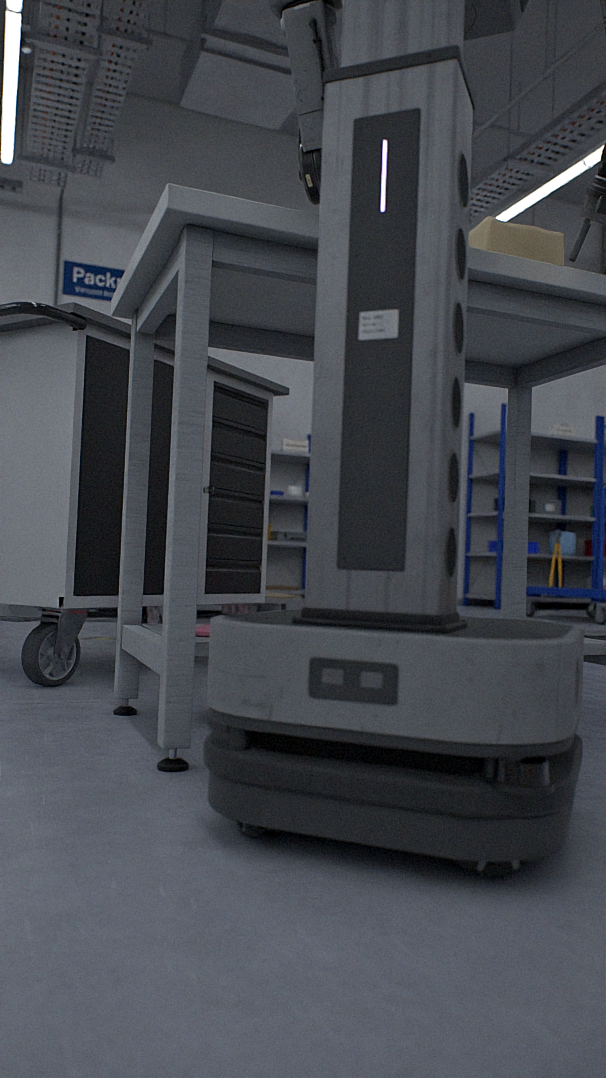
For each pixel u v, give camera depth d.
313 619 0.931
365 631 0.874
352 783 0.861
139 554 1.718
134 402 1.720
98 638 3.343
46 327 2.097
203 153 7.493
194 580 1.276
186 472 1.275
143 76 6.995
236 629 0.930
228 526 2.598
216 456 2.538
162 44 6.552
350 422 0.934
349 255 0.945
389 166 0.932
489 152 8.026
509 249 1.920
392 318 0.922
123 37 4.728
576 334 1.785
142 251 1.421
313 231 1.318
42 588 2.056
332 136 0.962
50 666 2.047
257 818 0.908
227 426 2.602
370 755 0.902
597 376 9.102
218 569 2.561
